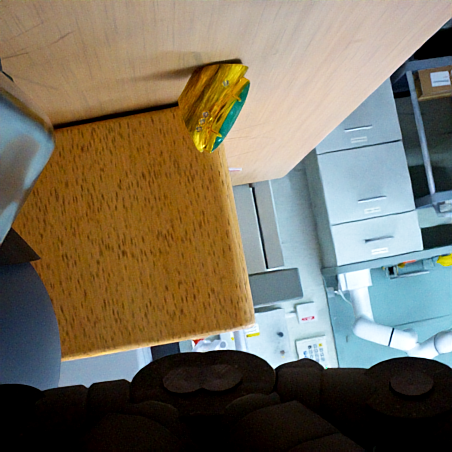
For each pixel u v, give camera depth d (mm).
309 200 4007
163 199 396
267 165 723
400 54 383
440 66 3584
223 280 393
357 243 3652
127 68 324
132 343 392
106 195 396
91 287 394
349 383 126
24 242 312
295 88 420
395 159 3688
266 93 420
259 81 390
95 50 292
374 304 3970
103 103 376
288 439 115
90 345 392
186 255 394
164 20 273
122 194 396
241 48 325
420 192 4040
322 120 535
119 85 349
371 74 418
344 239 3650
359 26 322
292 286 859
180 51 314
